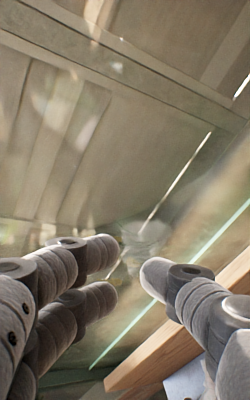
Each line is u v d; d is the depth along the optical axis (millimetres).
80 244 133
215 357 97
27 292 88
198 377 389
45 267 107
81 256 131
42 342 108
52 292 107
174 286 132
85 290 149
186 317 117
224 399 70
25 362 95
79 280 132
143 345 340
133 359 353
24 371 91
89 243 141
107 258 147
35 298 98
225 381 74
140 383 417
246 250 238
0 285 82
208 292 115
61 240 137
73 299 138
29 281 93
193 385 394
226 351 82
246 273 235
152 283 147
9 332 67
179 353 356
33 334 106
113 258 150
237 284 245
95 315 144
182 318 122
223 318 93
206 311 107
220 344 94
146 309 333
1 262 102
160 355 339
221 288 119
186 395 402
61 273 113
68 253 124
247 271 234
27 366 94
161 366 379
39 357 105
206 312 107
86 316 140
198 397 383
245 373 70
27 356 96
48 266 109
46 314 121
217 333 95
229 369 75
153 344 324
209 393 340
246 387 67
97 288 153
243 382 68
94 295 147
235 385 70
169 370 408
